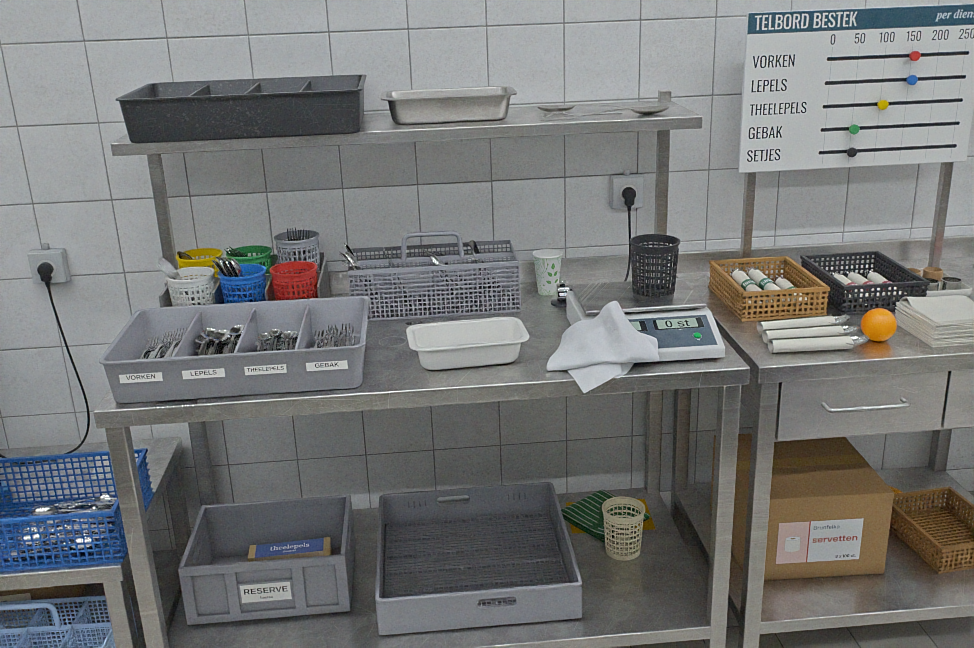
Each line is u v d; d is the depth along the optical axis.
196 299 2.340
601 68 2.537
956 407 2.180
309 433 2.819
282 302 2.288
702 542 2.669
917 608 2.372
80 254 2.579
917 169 2.714
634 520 2.554
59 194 2.520
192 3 2.391
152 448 2.692
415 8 2.443
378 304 2.423
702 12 2.511
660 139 2.553
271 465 2.844
